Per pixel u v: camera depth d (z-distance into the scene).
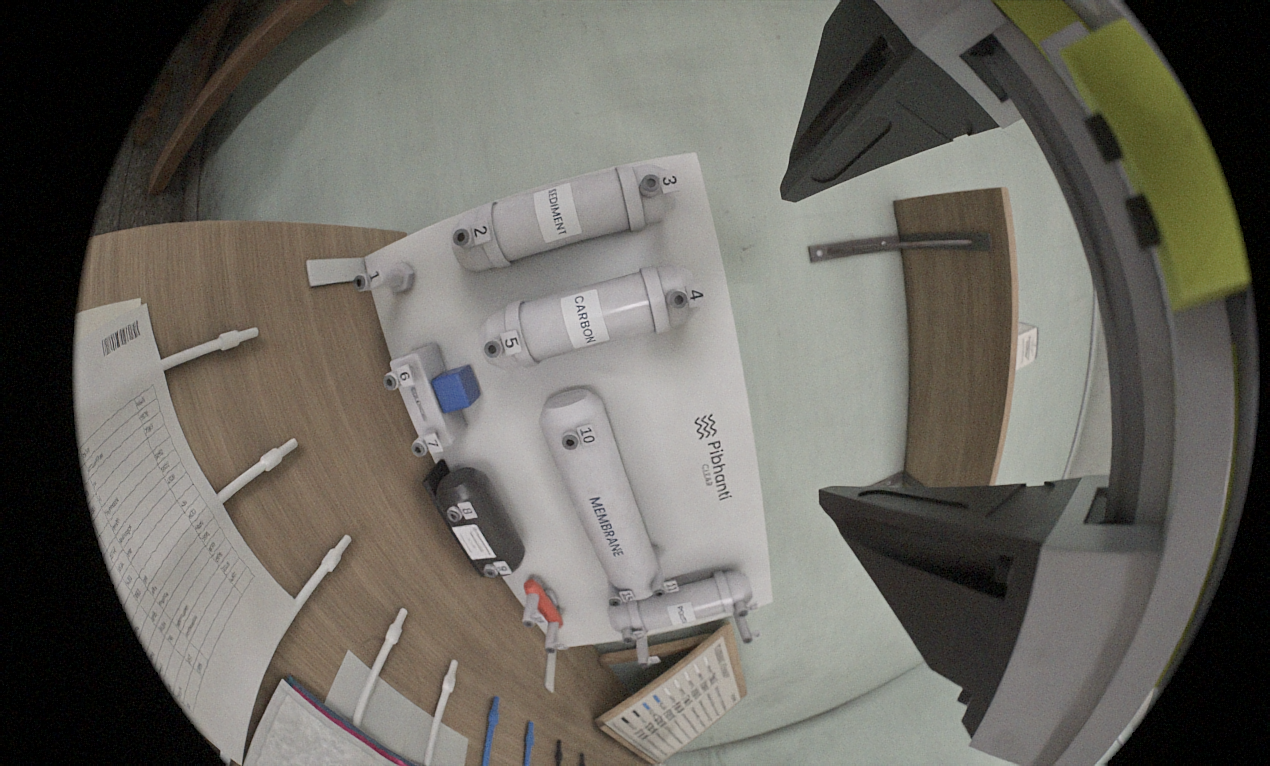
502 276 0.318
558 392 0.356
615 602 0.351
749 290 0.495
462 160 0.393
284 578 0.117
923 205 0.418
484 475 0.341
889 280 0.517
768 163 0.447
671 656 0.714
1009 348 0.334
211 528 0.071
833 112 0.068
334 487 0.201
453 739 0.173
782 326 0.515
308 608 0.125
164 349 0.057
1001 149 0.468
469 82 0.357
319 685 0.093
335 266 0.242
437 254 0.302
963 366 0.430
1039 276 0.566
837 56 0.057
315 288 0.216
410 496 0.301
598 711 0.493
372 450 0.264
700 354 0.364
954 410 0.466
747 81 0.407
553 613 0.410
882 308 0.529
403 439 0.318
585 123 0.404
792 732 1.005
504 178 0.411
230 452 0.107
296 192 0.344
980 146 0.463
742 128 0.429
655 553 0.408
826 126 0.073
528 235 0.261
